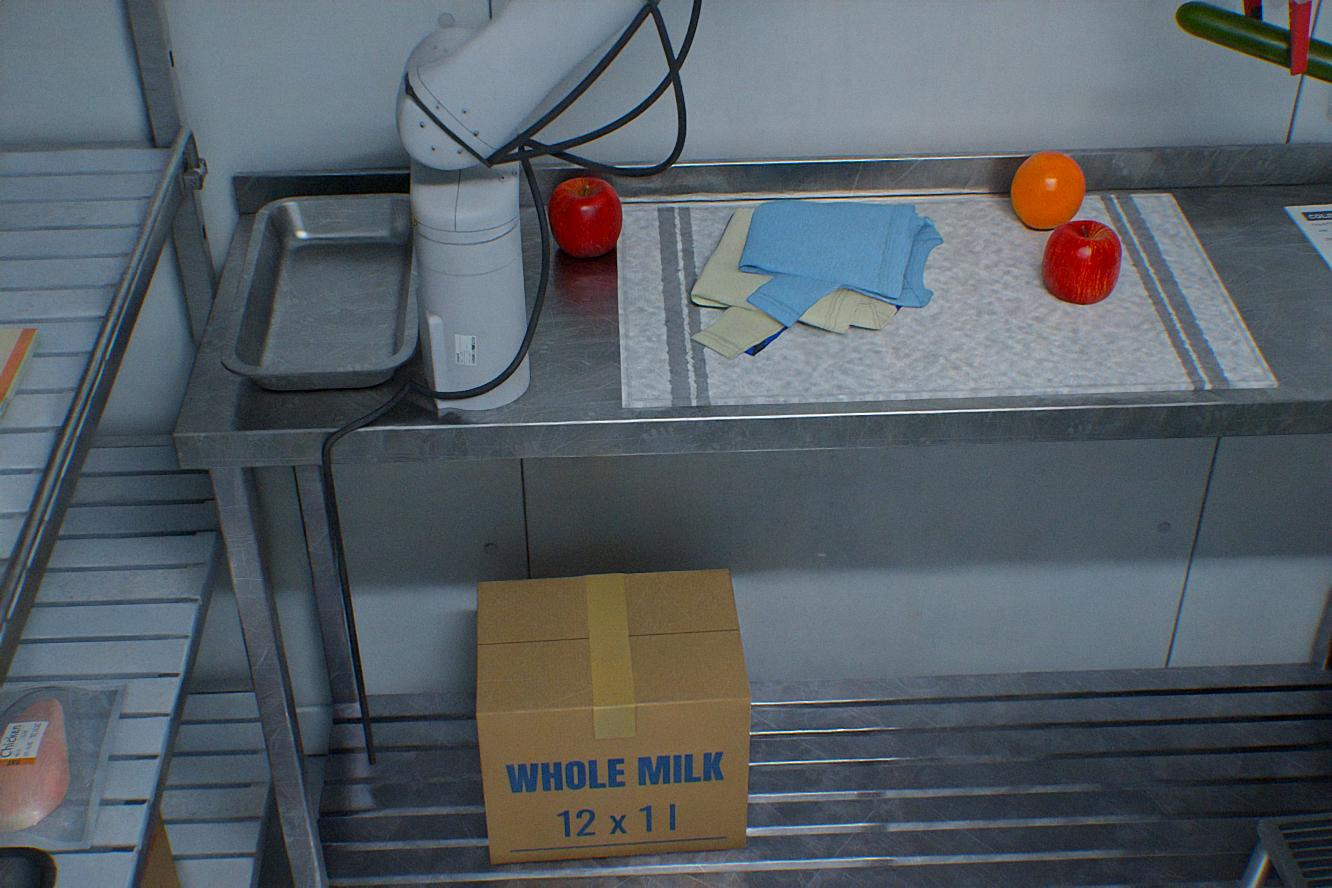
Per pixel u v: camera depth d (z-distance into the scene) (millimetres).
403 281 1733
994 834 2068
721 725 1927
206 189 1870
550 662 1952
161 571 1839
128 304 1574
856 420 1564
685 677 1931
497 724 1901
